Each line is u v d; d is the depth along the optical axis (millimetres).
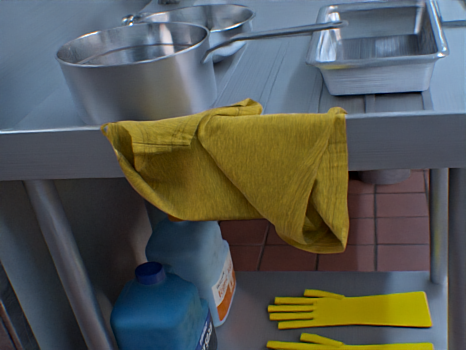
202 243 1317
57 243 1026
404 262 1933
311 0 1652
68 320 1268
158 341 1141
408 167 827
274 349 1331
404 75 903
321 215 844
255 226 2199
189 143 830
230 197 867
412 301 1399
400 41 1127
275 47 1192
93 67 864
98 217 1417
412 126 795
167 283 1180
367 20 1157
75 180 1322
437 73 984
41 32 1086
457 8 1243
